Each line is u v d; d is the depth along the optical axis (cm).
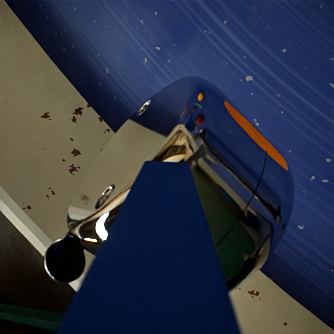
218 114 6.4
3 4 38.1
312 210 29.4
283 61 25.1
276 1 23.6
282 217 6.8
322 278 32.2
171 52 29.7
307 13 23.0
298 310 35.0
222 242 6.3
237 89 27.9
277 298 35.3
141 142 7.0
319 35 23.2
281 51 24.8
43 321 185.4
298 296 34.9
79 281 32.5
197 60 28.7
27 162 34.8
